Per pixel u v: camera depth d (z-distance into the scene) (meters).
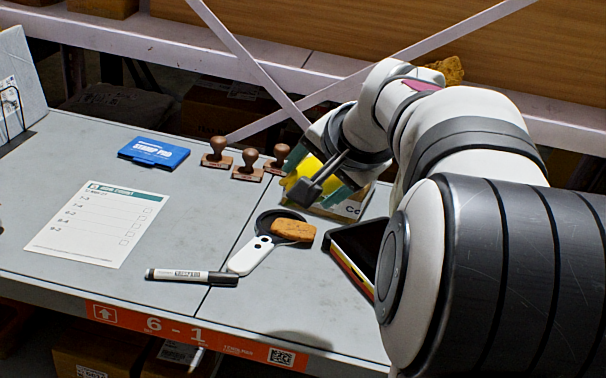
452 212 0.151
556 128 1.047
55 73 3.232
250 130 1.185
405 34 1.121
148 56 1.130
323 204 0.653
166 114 1.653
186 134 1.494
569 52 1.078
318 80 1.085
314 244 0.972
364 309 0.861
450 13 1.078
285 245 0.959
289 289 0.874
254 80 1.114
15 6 1.150
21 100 1.115
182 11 1.188
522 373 0.150
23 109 1.126
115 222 0.946
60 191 0.997
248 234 0.970
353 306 0.863
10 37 1.060
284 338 0.793
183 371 0.966
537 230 0.149
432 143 0.215
